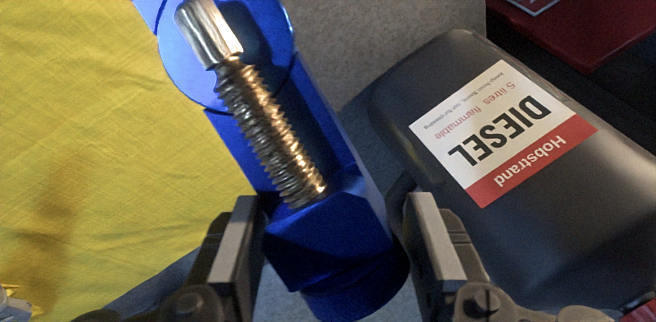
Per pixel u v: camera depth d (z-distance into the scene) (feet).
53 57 0.812
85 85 0.880
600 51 1.370
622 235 0.782
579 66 1.389
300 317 1.701
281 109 0.364
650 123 1.964
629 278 0.840
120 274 1.446
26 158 0.948
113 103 0.945
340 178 0.349
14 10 0.726
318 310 0.339
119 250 1.345
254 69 0.355
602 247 0.788
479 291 0.253
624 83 2.139
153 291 1.635
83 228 1.199
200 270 0.304
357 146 1.523
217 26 0.307
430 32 1.248
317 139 0.369
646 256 0.823
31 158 0.953
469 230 0.967
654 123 1.956
